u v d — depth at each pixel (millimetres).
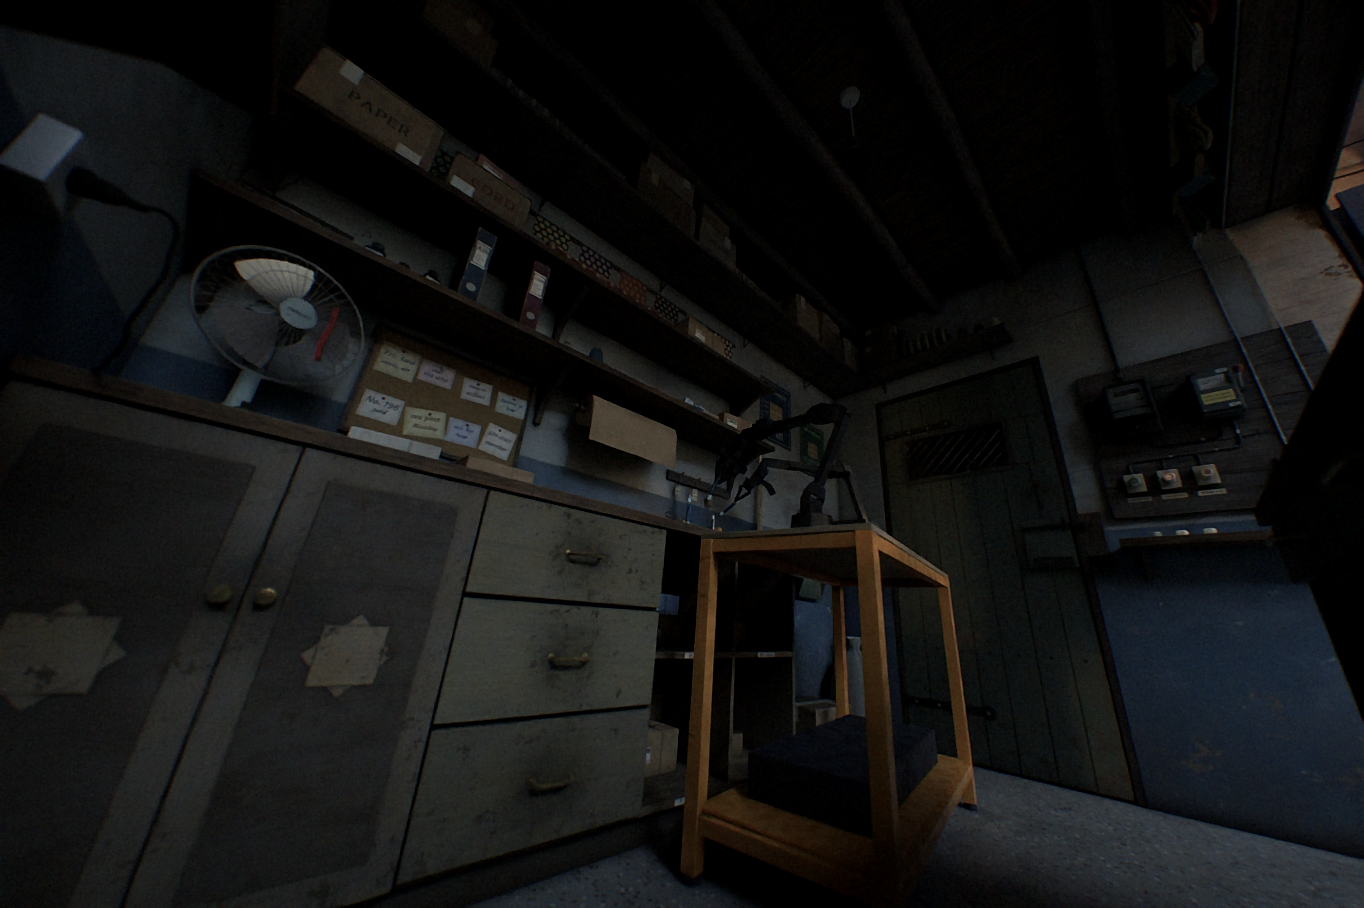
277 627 714
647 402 1662
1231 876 1136
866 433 2892
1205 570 1660
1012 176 1998
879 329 2853
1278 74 1364
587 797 1006
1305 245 1712
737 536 1187
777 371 2709
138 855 575
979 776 1855
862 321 3033
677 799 1187
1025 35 1517
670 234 1872
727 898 934
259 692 684
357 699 764
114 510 622
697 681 1116
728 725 1381
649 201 1746
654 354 1919
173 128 734
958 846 1228
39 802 530
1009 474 2234
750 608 1871
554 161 1592
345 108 1080
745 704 1750
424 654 850
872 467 2790
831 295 2814
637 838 1118
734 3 1492
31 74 452
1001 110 1746
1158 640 1695
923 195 2120
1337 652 772
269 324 893
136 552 628
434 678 853
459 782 844
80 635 576
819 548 1050
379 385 1202
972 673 2101
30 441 585
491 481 999
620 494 1697
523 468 1449
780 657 1700
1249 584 1572
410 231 1352
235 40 382
